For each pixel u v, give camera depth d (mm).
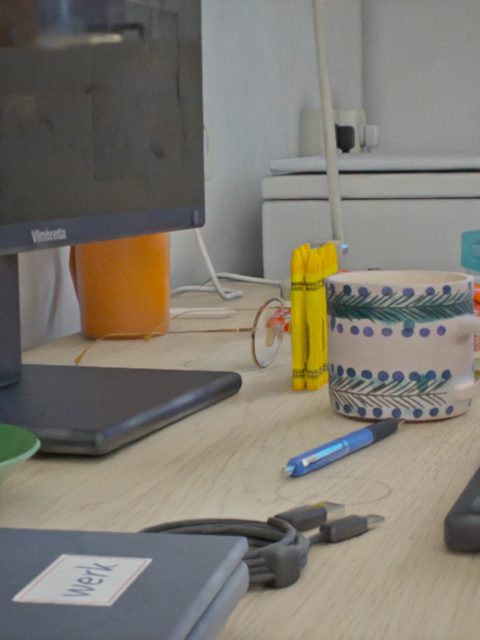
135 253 1174
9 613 404
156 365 1054
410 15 2519
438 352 820
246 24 1820
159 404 814
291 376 994
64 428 746
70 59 875
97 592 420
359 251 1629
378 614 502
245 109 1821
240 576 466
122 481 704
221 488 686
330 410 870
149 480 705
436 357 819
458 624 490
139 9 973
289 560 532
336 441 737
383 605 511
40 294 1220
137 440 798
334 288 836
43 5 840
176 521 584
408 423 826
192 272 1622
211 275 1428
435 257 1605
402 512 635
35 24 831
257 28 1870
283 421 840
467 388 821
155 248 1184
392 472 709
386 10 2529
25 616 401
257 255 1887
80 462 747
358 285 820
